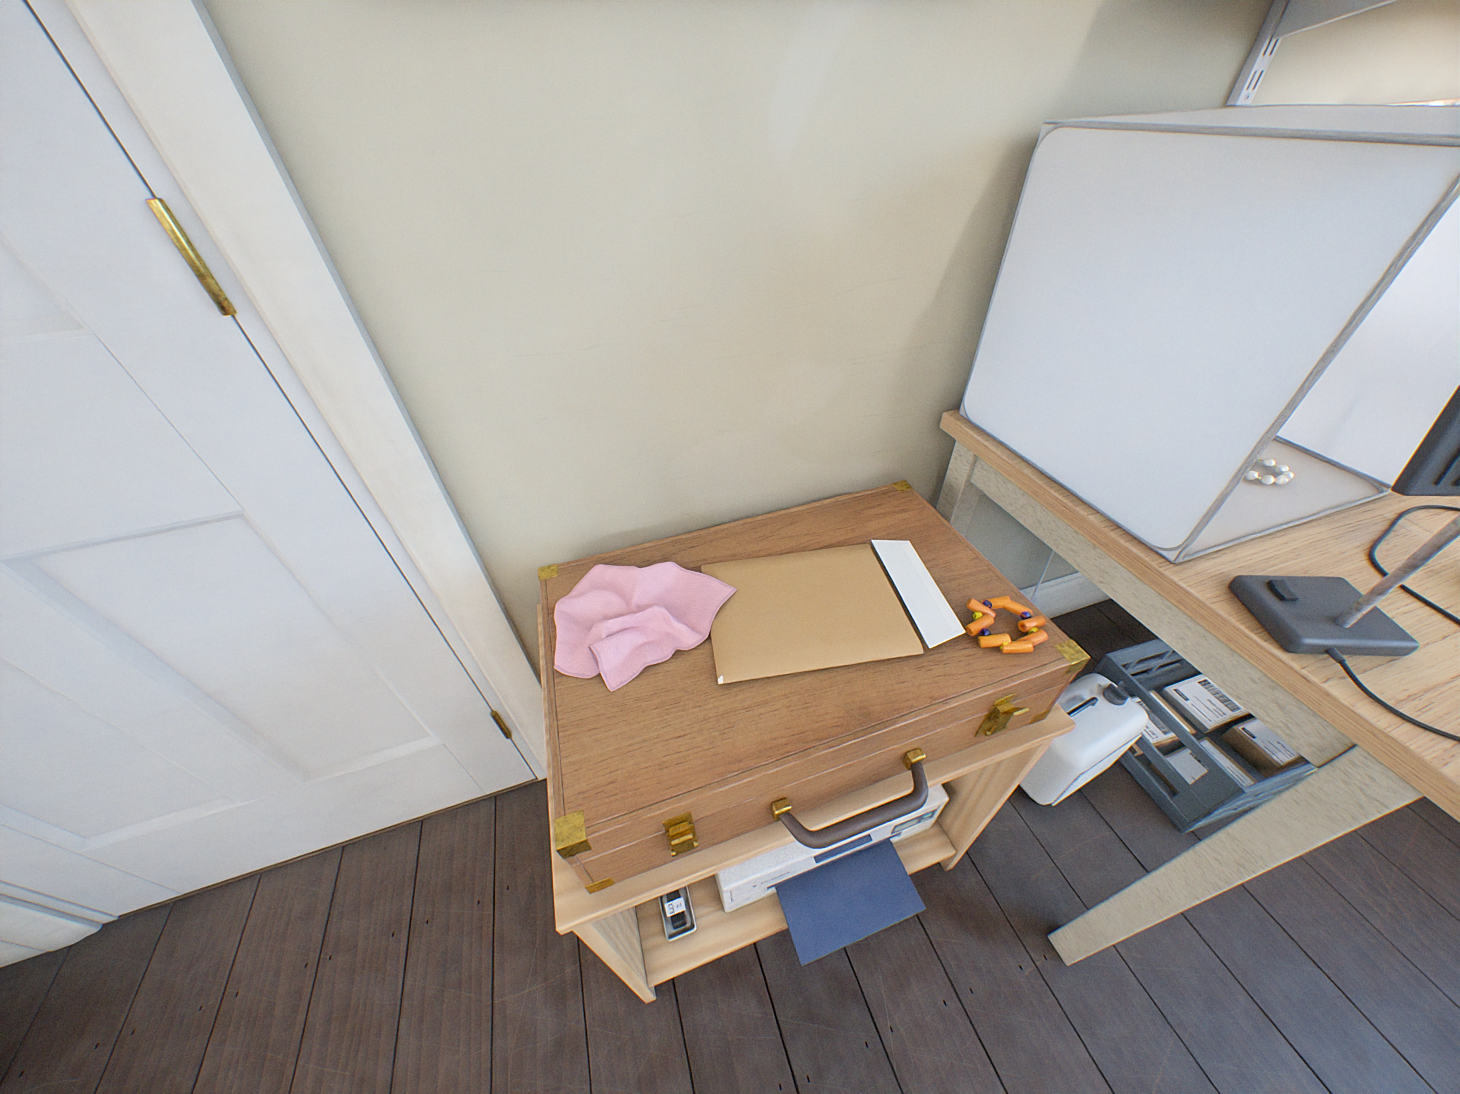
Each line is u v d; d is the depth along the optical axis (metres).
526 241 0.509
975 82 0.549
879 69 0.514
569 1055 0.806
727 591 0.590
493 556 0.728
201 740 0.768
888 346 0.721
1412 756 0.388
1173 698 1.199
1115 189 0.507
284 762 0.861
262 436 0.543
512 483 0.667
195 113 0.379
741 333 0.640
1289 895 0.930
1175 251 0.472
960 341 0.756
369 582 0.692
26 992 0.885
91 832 0.828
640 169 0.502
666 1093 0.771
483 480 0.651
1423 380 0.577
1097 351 0.564
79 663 0.633
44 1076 0.807
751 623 0.556
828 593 0.586
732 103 0.493
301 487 0.588
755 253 0.586
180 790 0.833
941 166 0.592
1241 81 0.639
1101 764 0.974
